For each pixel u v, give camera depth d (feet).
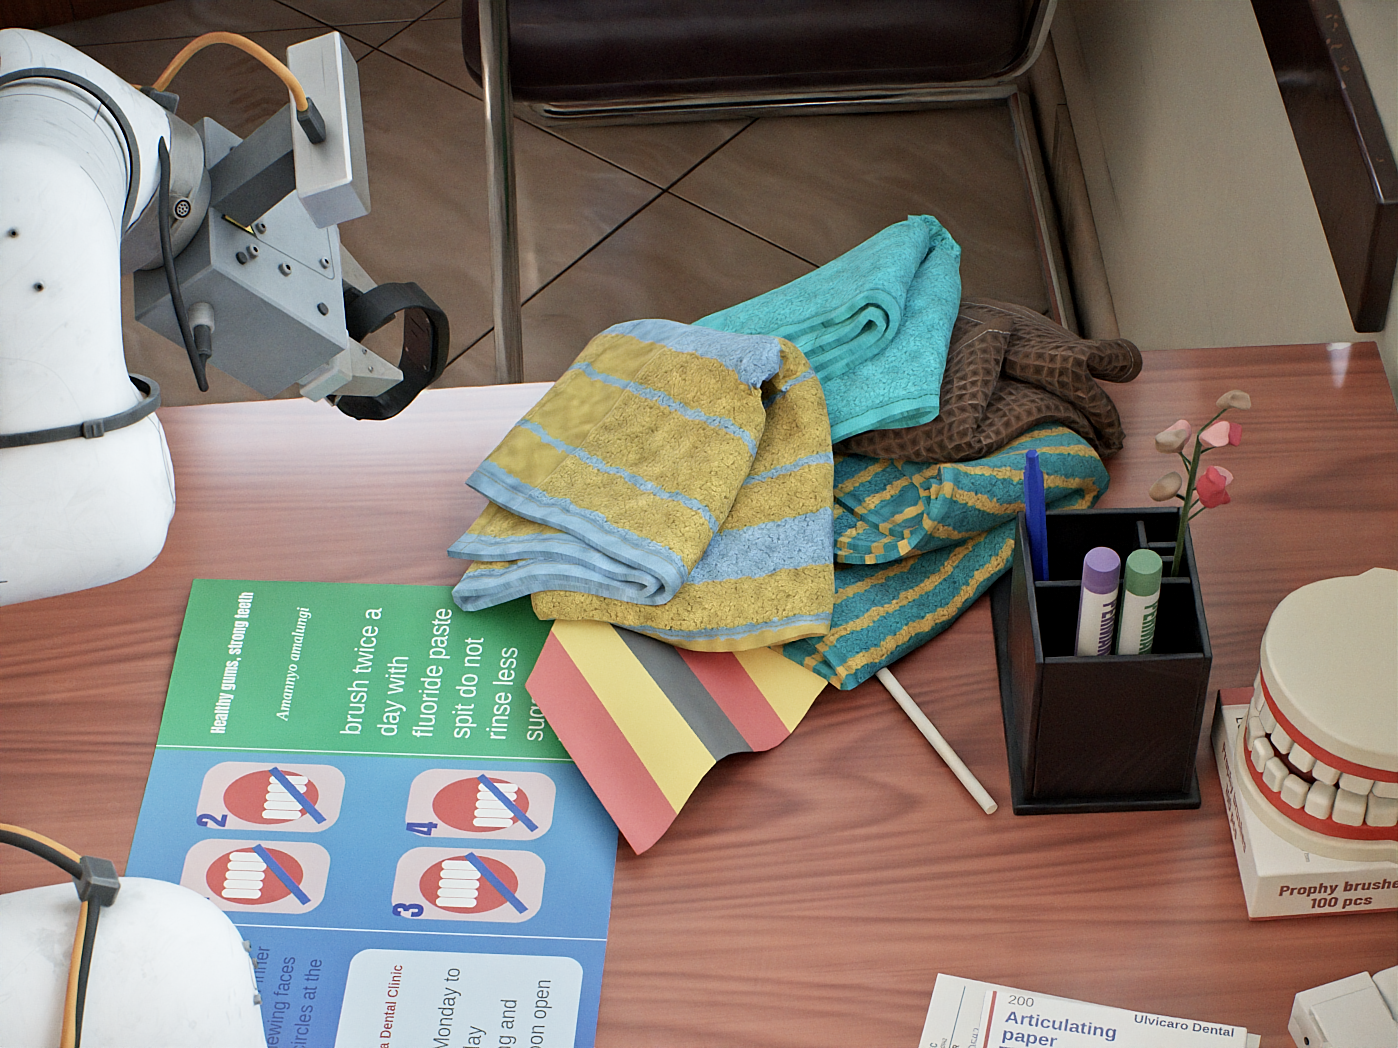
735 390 4.515
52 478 3.078
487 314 8.653
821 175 9.082
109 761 4.373
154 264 3.911
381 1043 4.025
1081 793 4.293
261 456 4.803
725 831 4.288
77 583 3.179
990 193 9.026
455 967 4.119
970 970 4.125
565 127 9.210
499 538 4.569
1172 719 4.162
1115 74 7.869
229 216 3.924
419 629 4.523
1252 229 6.206
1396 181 4.903
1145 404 4.885
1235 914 4.189
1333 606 4.081
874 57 7.173
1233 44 6.251
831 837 4.281
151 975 2.831
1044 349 4.655
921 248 4.830
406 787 4.338
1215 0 6.408
